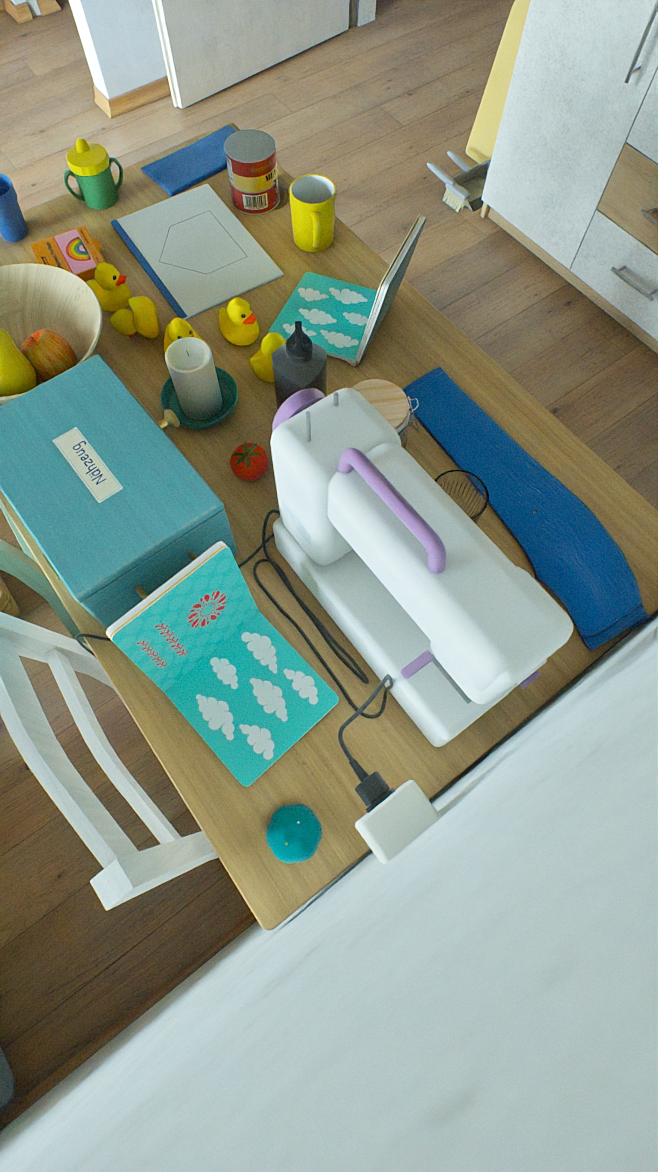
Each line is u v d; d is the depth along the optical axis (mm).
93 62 2359
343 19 2691
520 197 2055
